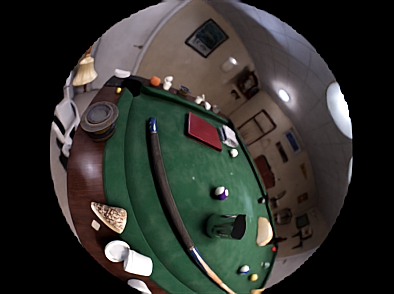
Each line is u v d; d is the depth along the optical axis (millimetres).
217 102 2295
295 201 1355
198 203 257
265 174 1972
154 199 180
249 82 1741
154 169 213
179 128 386
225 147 616
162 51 677
